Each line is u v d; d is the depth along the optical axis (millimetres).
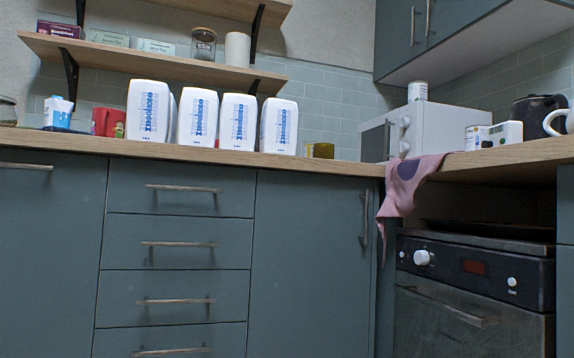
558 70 1221
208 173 964
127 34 1461
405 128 1334
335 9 1762
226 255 968
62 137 827
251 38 1617
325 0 1748
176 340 918
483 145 812
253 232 1001
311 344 1029
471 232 890
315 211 1054
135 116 919
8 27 1335
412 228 1013
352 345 1069
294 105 1044
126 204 898
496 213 1198
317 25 1728
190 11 1545
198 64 1325
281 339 1003
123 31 1457
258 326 985
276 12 1513
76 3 1362
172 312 919
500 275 713
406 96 1864
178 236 933
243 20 1593
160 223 921
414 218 1098
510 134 761
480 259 763
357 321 1078
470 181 1065
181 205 939
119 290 884
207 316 945
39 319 829
